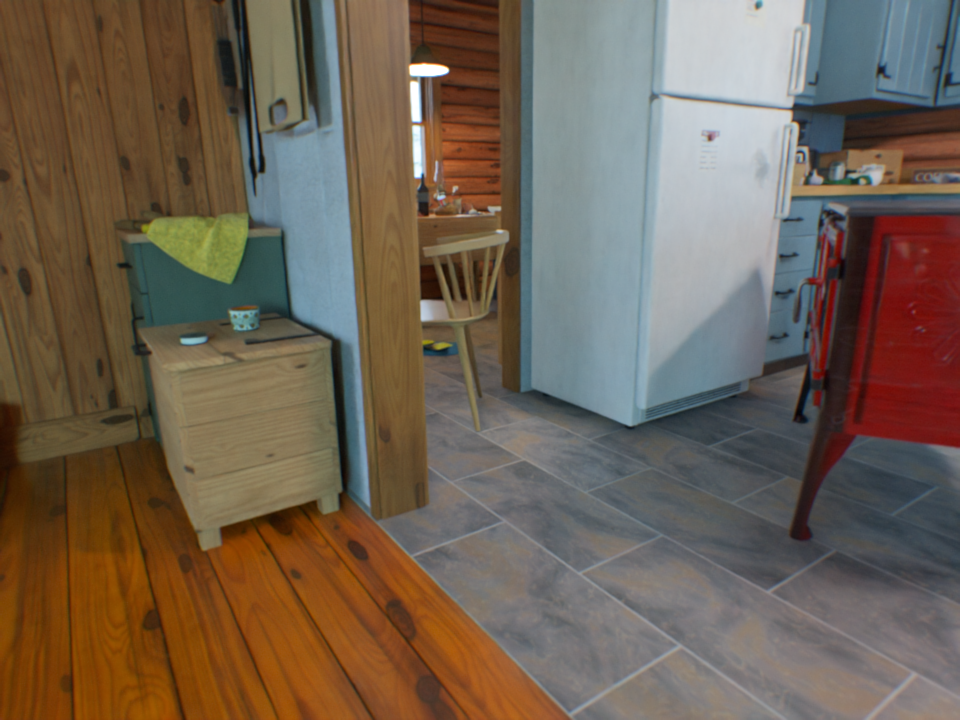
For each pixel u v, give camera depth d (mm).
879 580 1452
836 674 1172
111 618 1363
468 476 2028
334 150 1611
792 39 2295
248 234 1992
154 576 1512
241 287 2029
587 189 2334
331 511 1806
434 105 5212
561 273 2536
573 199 2406
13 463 2163
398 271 1617
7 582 1498
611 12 2103
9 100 1965
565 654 1234
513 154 2607
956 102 3190
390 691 1149
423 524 1732
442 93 5256
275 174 2068
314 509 1826
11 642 1293
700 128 2119
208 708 1117
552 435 2358
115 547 1642
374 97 1482
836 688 1139
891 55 2911
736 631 1291
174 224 1868
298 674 1194
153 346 1633
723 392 2637
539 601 1397
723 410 2598
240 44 1969
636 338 2258
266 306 2088
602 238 2311
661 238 2128
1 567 1560
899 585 1433
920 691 1130
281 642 1280
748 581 1459
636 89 2069
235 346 1619
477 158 5596
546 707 1108
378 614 1362
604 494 1889
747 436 2318
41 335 2144
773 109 2332
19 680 1190
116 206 2185
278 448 1663
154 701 1135
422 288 5529
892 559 1534
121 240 2216
